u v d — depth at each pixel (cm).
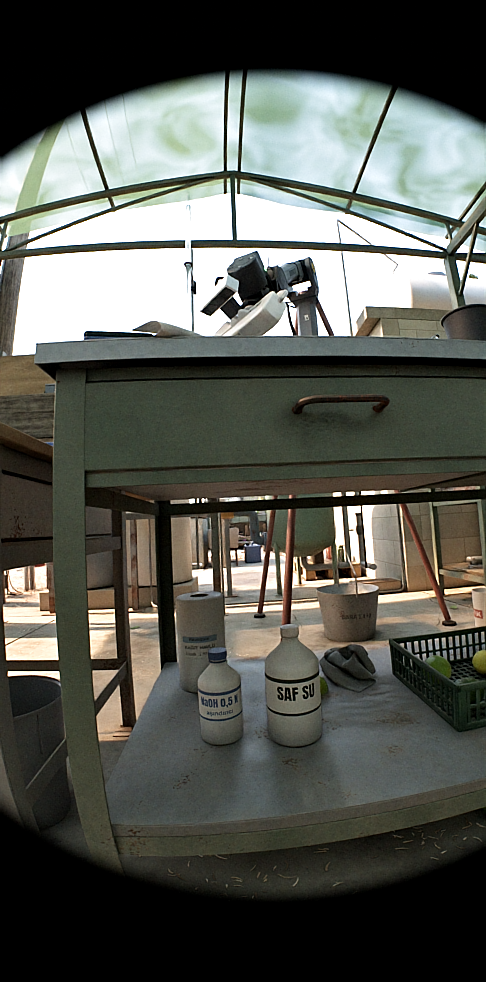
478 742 55.8
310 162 277.5
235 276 63.5
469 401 52.1
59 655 42.9
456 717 60.6
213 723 61.8
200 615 85.6
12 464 51.9
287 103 225.7
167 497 92.7
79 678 42.8
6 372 243.2
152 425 47.3
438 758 53.1
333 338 48.9
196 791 49.2
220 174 292.2
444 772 49.4
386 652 103.8
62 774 65.0
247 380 49.2
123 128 228.4
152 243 278.4
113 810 44.3
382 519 323.0
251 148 272.7
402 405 51.0
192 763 56.3
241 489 82.4
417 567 282.1
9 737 43.0
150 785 50.4
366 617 173.5
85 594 44.1
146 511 92.9
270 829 43.4
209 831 42.5
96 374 47.7
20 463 54.2
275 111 234.4
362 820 44.3
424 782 47.8
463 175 265.0
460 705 60.1
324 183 299.9
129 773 53.3
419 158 257.5
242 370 49.7
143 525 285.1
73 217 301.5
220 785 50.6
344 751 57.9
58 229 274.0
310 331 95.5
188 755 58.7
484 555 207.4
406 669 80.7
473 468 51.4
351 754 56.8
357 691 80.3
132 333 50.5
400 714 68.5
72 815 63.3
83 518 45.1
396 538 296.8
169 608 107.2
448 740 57.7
